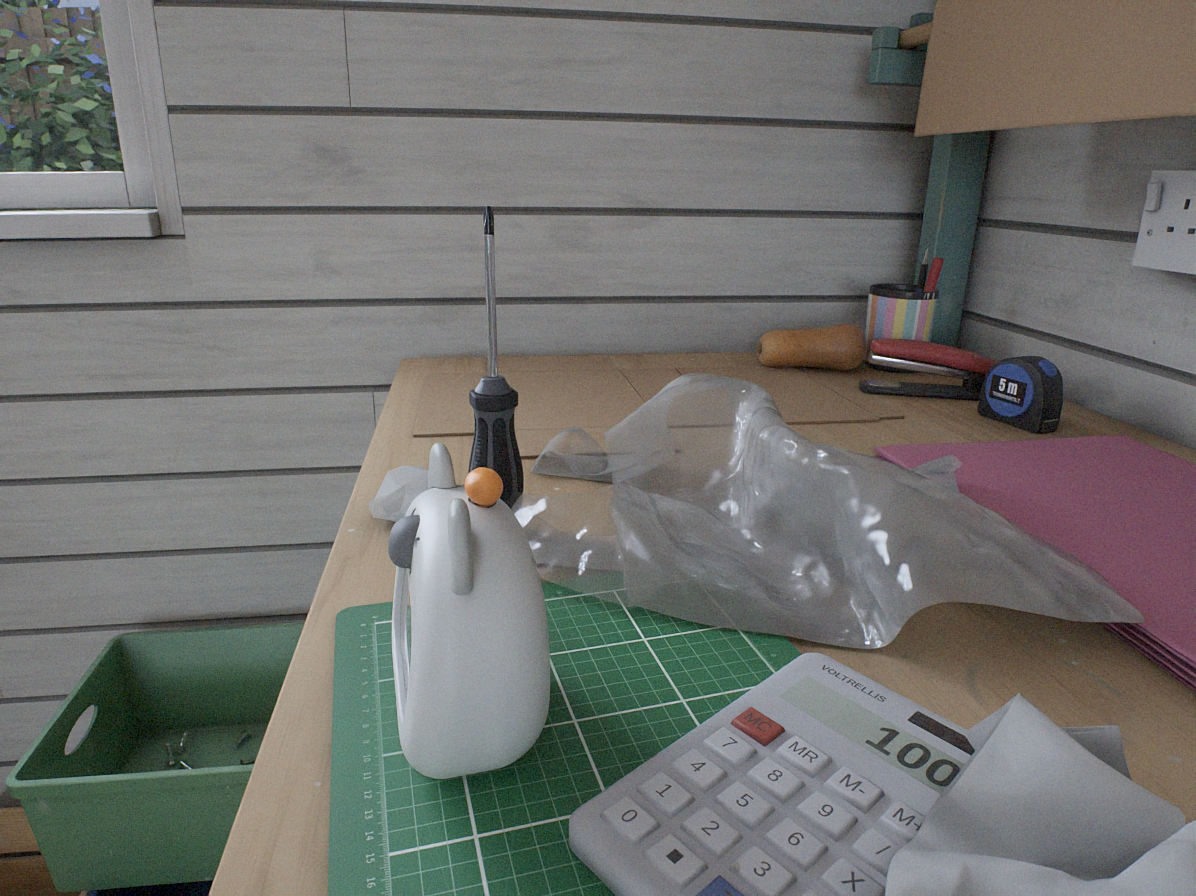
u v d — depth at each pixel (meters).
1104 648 0.383
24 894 1.188
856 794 0.260
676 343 1.110
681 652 0.372
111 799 0.813
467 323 1.054
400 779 0.290
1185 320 0.691
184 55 0.894
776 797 0.263
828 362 0.929
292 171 0.956
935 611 0.416
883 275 1.123
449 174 0.986
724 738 0.288
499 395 0.458
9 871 1.169
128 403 1.020
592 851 0.247
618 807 0.259
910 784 0.267
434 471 0.315
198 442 1.052
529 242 1.030
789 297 1.116
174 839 0.844
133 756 1.057
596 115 0.992
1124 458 0.613
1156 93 0.511
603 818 0.257
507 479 0.470
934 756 0.278
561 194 1.016
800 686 0.317
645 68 0.978
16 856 1.234
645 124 1.002
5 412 0.998
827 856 0.240
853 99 1.031
